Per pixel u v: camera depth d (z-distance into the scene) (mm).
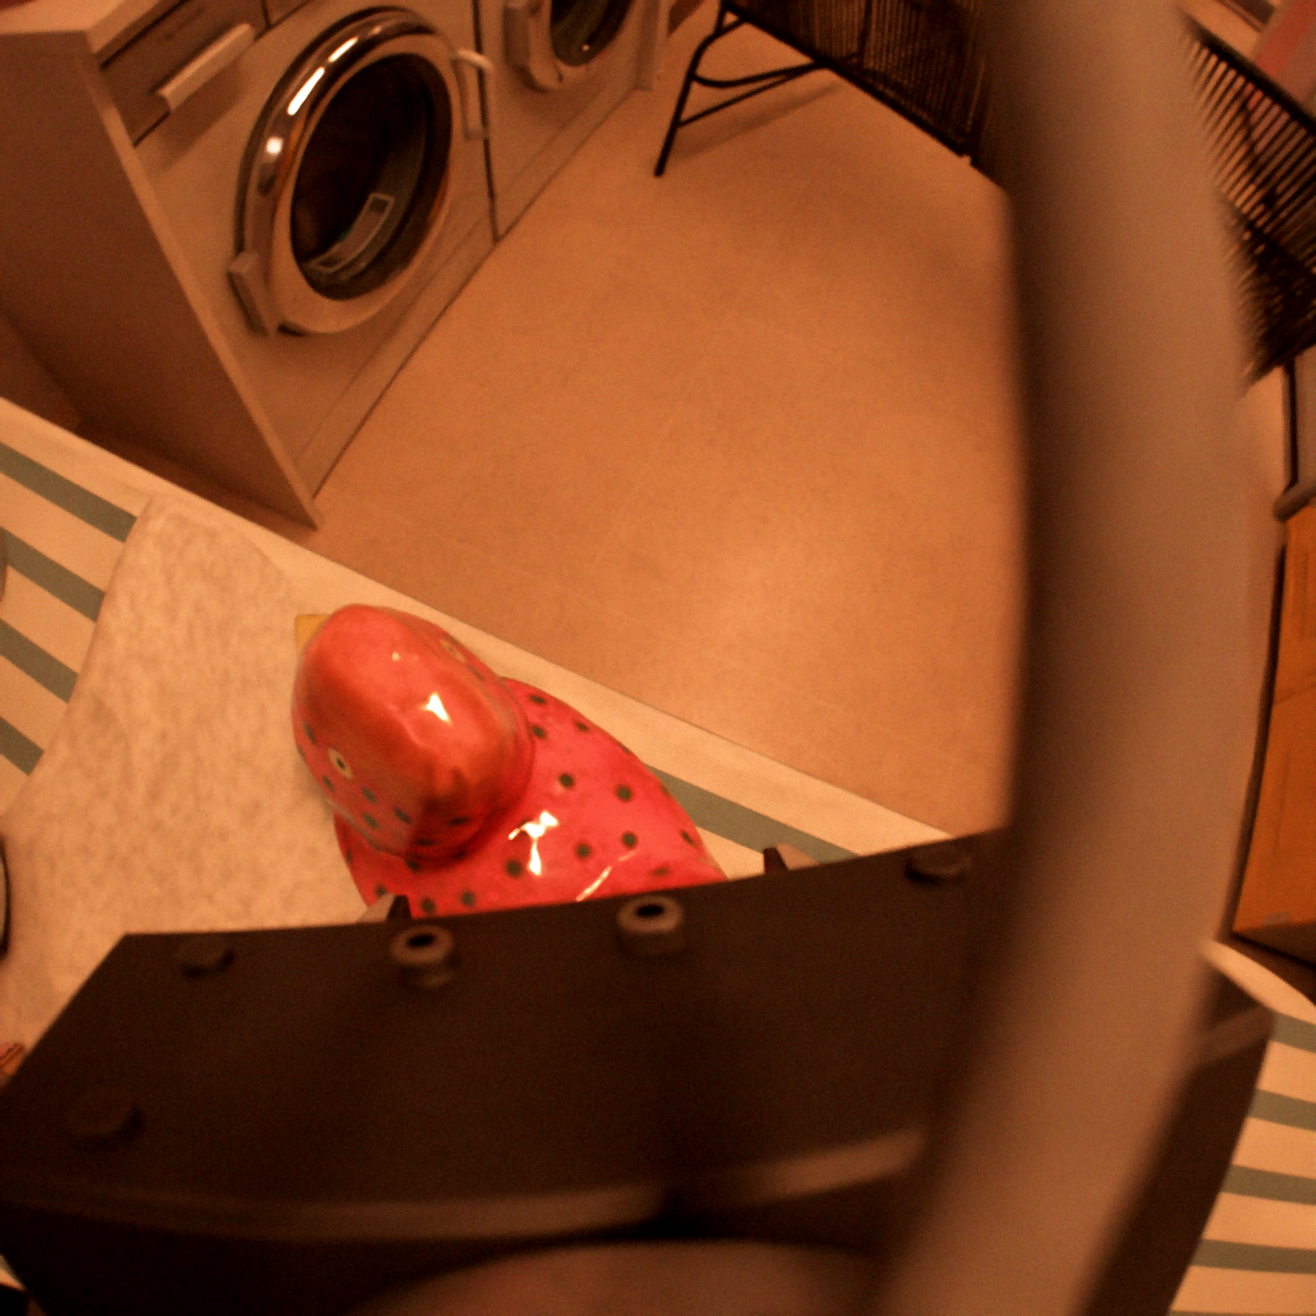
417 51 857
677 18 1809
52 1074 52
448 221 1244
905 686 1268
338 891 254
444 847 128
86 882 241
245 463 1115
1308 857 1015
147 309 790
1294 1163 249
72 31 406
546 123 1375
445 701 110
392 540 1256
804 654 1267
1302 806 1077
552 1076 57
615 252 1490
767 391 1416
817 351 1458
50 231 695
